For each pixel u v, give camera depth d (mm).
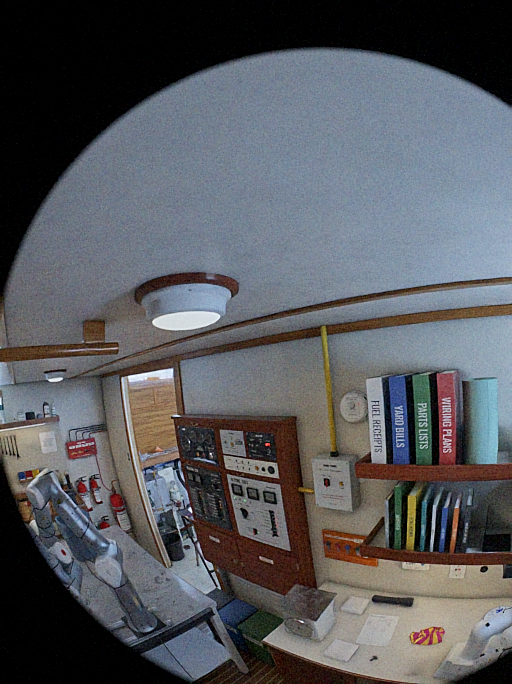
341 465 1135
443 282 602
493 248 380
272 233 326
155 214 223
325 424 1255
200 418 1483
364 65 85
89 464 2322
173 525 2896
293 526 1254
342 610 1057
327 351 1178
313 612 869
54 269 241
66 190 124
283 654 822
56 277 264
